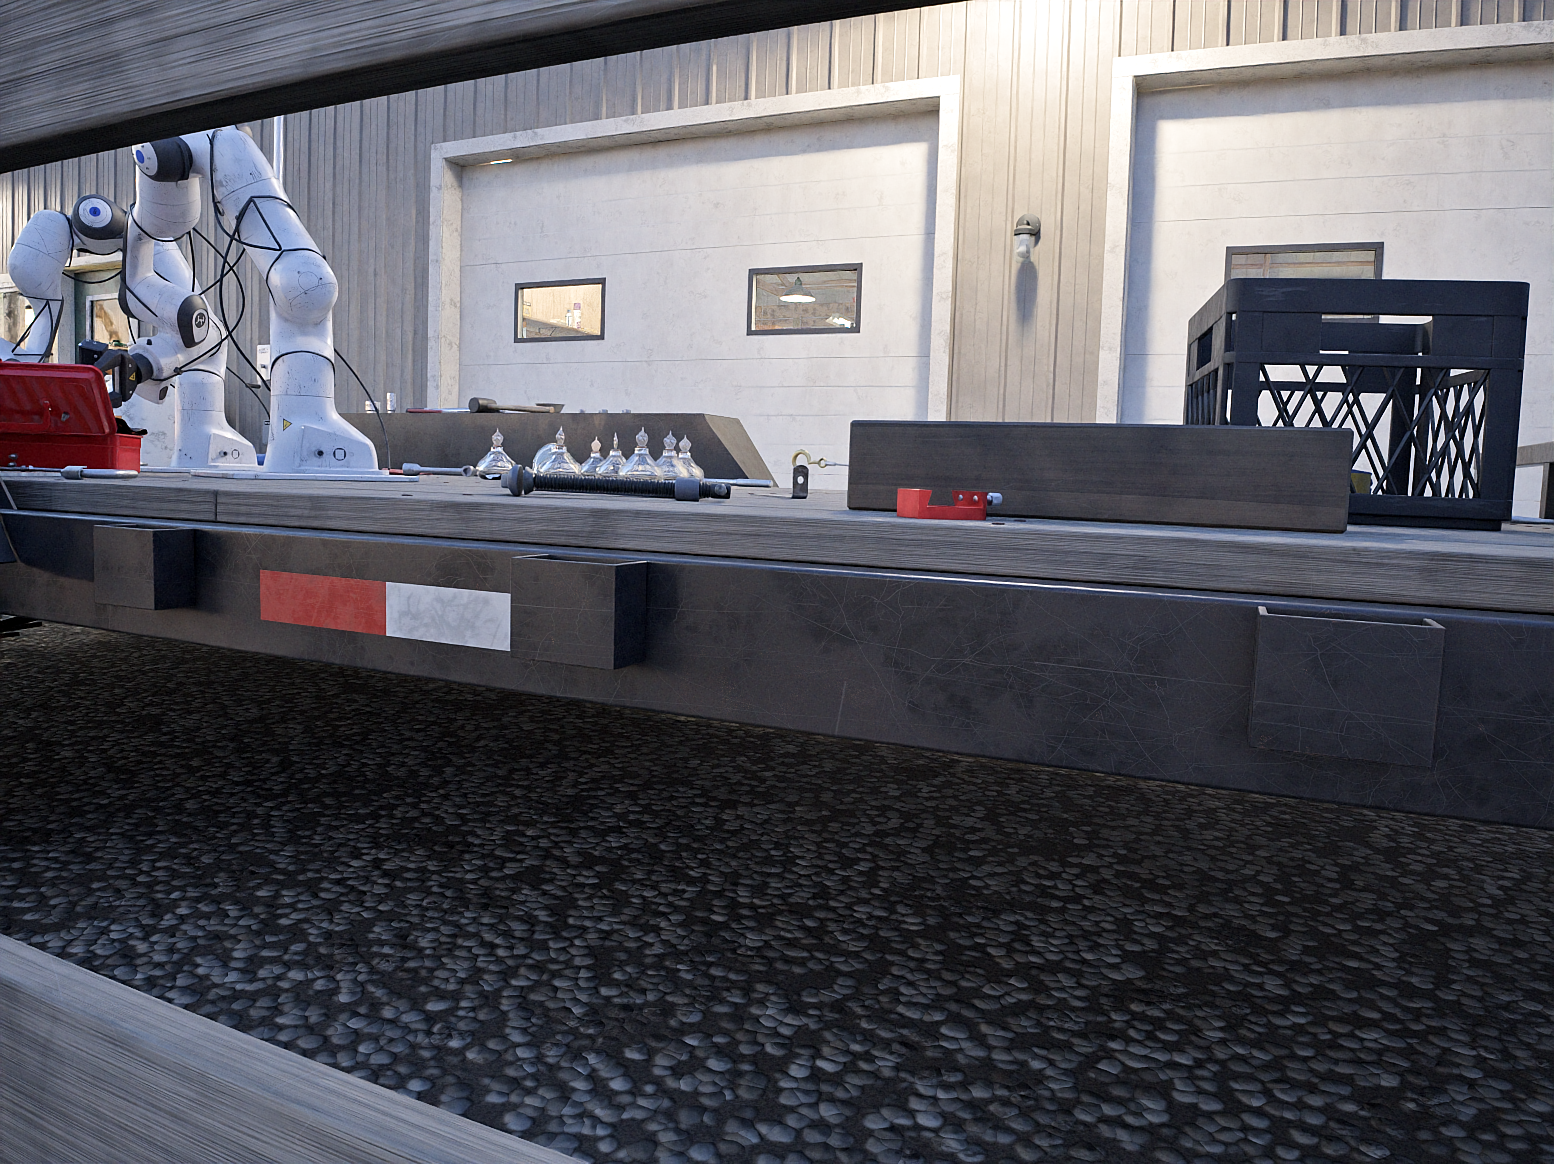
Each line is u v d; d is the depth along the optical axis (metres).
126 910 1.295
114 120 0.268
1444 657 0.607
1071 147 4.657
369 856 1.527
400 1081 0.962
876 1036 1.079
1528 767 0.592
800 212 5.375
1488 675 0.598
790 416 5.486
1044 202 4.726
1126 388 4.786
